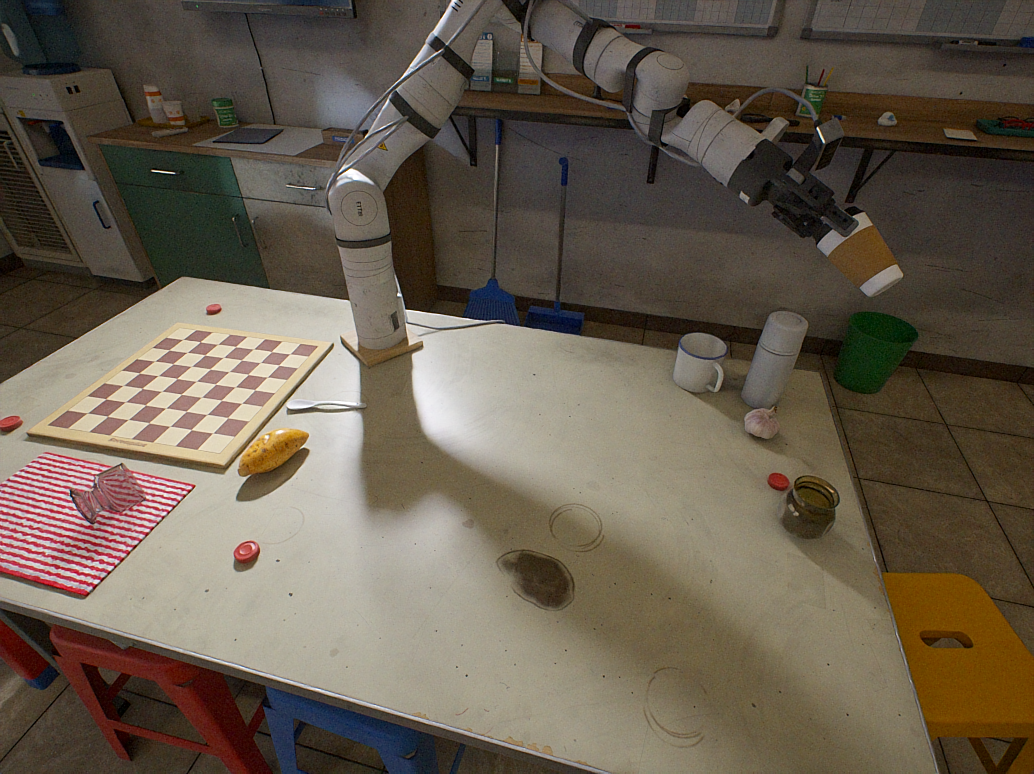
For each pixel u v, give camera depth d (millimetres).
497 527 771
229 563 715
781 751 558
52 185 2532
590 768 542
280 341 1114
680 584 707
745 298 2420
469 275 2689
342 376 1043
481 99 1987
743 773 542
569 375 1062
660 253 2390
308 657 622
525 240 2506
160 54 2393
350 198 902
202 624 649
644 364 1098
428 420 948
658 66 735
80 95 2336
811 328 2430
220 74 2382
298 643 634
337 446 892
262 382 1005
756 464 882
